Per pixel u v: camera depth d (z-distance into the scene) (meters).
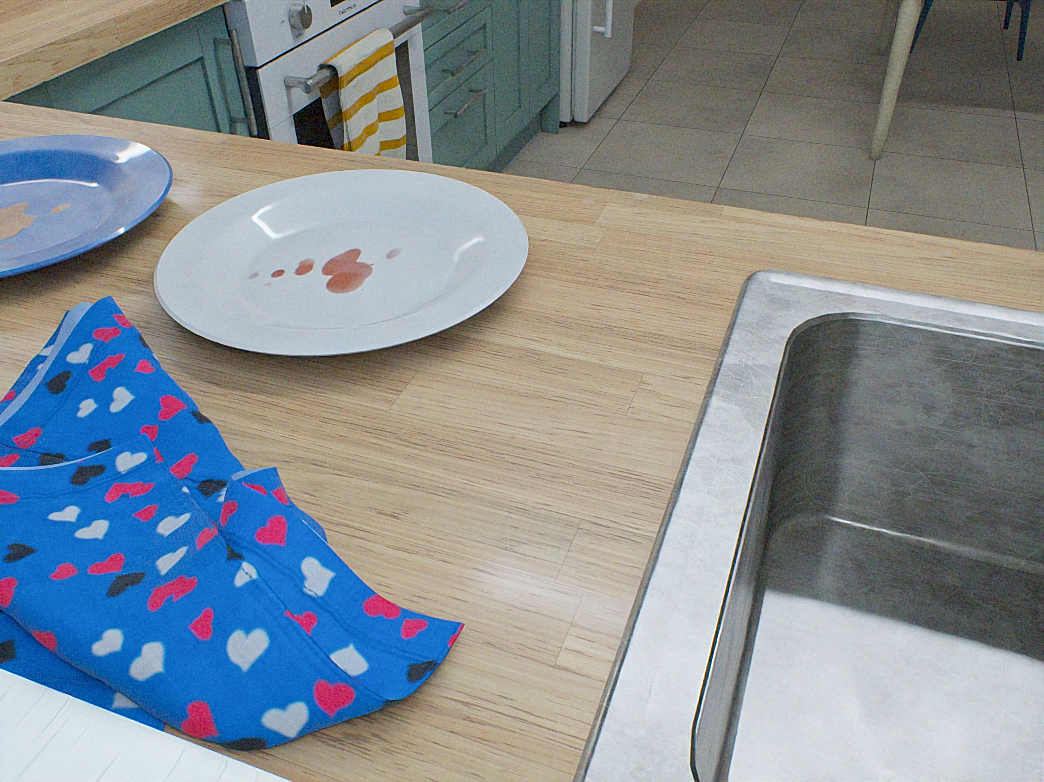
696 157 2.965
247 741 0.333
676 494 0.441
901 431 0.602
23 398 0.511
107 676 0.348
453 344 0.553
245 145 0.808
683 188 2.781
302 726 0.333
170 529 0.411
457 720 0.350
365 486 0.455
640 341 0.552
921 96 3.367
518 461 0.467
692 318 0.571
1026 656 0.564
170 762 0.127
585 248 0.646
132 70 1.251
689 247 0.644
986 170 2.842
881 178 2.811
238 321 0.543
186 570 0.371
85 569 0.392
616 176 2.860
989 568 0.621
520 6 2.566
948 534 0.631
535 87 2.827
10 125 0.858
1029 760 0.510
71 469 0.458
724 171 2.874
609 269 0.622
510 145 2.906
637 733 0.341
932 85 3.457
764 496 0.531
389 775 0.332
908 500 0.628
